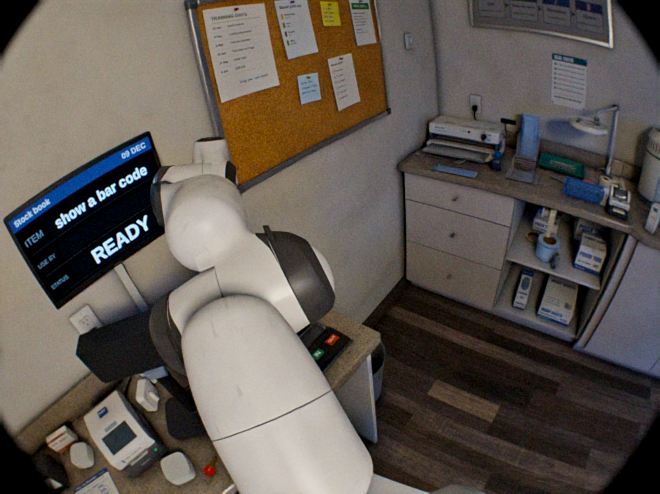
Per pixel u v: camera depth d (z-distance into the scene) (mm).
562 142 1509
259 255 335
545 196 1255
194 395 221
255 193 1042
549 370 1459
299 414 203
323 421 209
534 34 1270
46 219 503
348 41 1129
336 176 1336
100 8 477
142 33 592
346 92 1209
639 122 1088
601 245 1286
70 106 525
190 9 640
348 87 1209
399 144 1662
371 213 1628
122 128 649
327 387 241
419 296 2136
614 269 1125
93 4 458
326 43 1049
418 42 1550
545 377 1433
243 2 750
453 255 1787
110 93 593
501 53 1470
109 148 639
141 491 502
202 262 342
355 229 1555
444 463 1210
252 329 232
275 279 321
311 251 345
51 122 500
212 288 317
